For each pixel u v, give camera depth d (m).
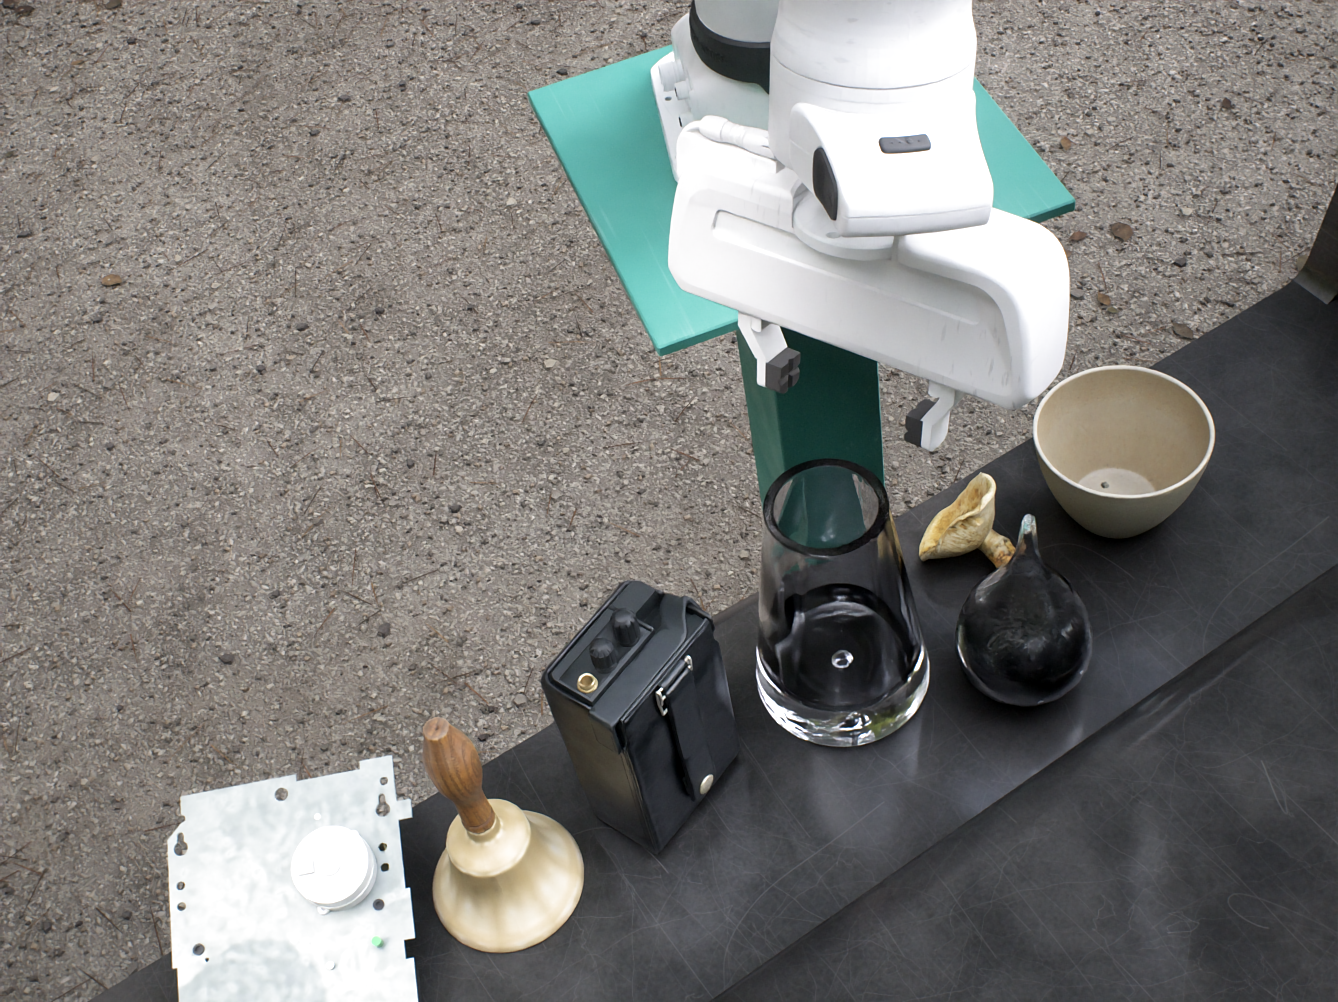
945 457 2.428
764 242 0.814
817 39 0.707
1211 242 2.625
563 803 0.951
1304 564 0.986
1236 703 0.843
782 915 0.892
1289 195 2.665
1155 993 0.763
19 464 2.663
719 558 2.364
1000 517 1.036
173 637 2.407
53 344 2.828
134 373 2.758
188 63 3.283
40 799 2.265
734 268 0.831
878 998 0.787
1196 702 0.850
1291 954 0.762
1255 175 2.705
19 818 2.251
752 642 1.002
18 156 3.167
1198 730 0.838
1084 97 2.876
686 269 0.850
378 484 2.535
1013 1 3.066
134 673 2.376
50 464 2.654
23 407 2.738
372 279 2.825
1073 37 2.980
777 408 1.545
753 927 0.890
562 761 0.969
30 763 2.300
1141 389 1.011
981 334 0.761
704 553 2.377
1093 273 2.617
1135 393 1.015
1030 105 2.882
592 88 1.466
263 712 2.306
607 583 2.366
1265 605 0.972
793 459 1.604
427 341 2.715
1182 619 0.974
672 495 2.450
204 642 2.394
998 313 0.744
